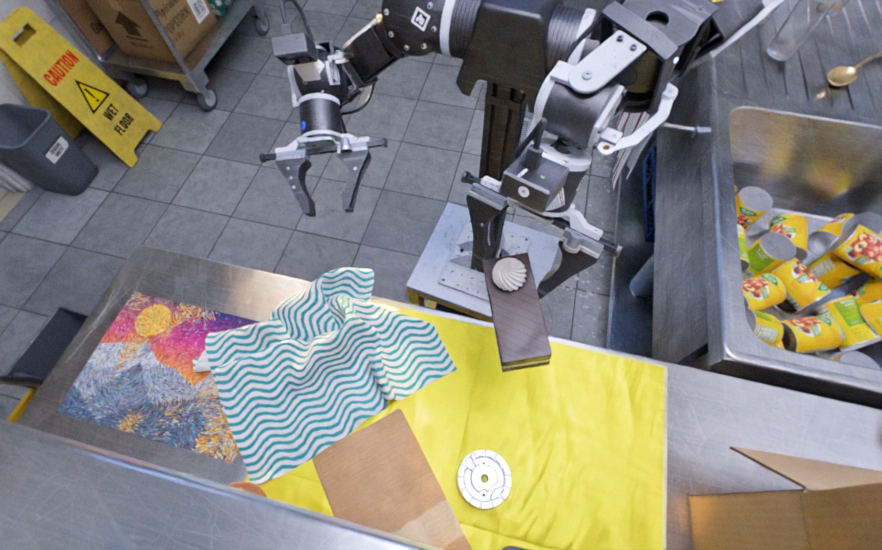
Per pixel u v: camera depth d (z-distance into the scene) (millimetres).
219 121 2232
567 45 594
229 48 2512
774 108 958
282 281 767
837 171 1039
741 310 731
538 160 348
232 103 2292
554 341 707
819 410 652
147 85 2311
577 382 675
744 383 673
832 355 981
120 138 2026
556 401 662
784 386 826
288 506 203
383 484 601
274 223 1924
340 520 207
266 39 2549
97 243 1886
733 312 730
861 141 964
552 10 589
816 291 977
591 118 353
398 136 2165
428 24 644
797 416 649
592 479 610
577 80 346
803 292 988
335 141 612
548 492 603
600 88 350
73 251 1866
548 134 2160
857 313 947
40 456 204
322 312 691
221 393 651
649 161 1778
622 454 625
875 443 630
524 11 568
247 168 2078
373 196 1989
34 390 1236
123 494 196
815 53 1054
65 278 1804
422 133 2174
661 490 603
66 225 1933
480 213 471
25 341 1674
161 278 773
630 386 671
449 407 659
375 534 190
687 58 396
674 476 612
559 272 454
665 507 593
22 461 203
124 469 201
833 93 987
